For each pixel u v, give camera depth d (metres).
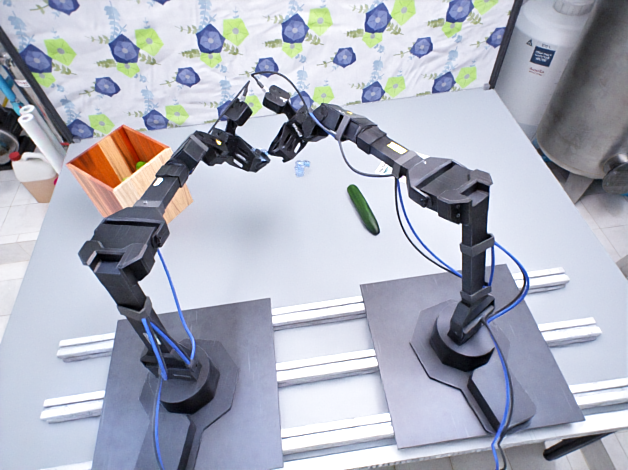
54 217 1.321
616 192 1.802
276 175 1.380
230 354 0.964
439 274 1.062
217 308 1.039
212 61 1.384
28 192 2.317
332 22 1.336
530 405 0.811
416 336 0.955
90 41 1.287
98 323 1.085
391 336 0.968
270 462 0.825
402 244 1.182
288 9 1.287
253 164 0.925
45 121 2.170
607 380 0.890
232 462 0.829
